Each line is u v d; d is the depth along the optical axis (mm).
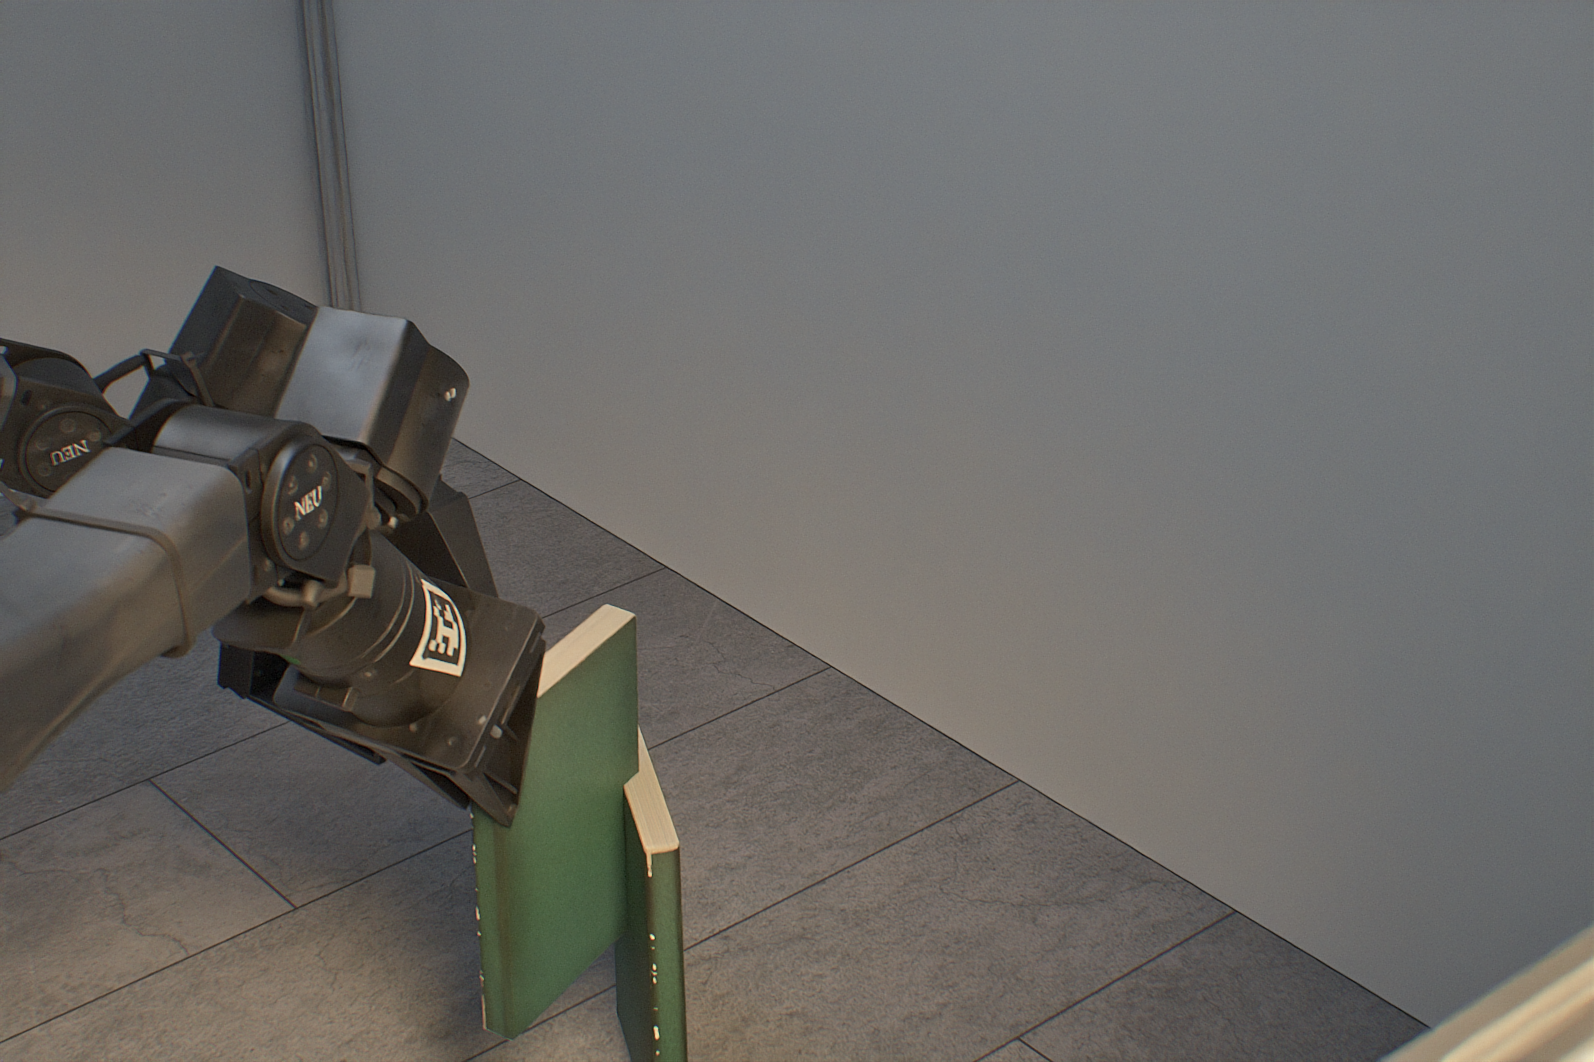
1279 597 1423
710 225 1711
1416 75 1247
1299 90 1303
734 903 1542
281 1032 1449
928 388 1594
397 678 1107
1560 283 1221
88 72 1905
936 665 1673
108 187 1947
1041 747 1618
